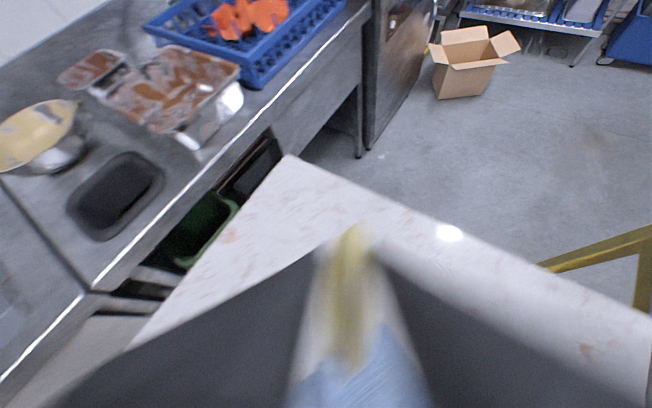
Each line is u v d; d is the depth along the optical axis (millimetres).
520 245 1243
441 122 1687
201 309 409
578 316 332
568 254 609
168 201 552
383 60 1077
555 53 1841
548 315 338
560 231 1247
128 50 883
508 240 1262
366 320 108
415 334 51
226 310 59
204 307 410
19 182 657
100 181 619
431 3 1258
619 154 1395
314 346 360
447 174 1492
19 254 543
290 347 52
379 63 1056
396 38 1087
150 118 706
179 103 720
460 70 1583
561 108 1600
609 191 1306
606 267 1144
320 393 332
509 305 350
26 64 707
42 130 681
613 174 1346
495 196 1383
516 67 1831
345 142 1725
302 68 714
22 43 696
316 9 850
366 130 1451
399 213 439
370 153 1649
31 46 706
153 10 891
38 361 460
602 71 1696
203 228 1274
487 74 1610
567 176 1378
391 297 73
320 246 124
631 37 1525
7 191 662
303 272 85
